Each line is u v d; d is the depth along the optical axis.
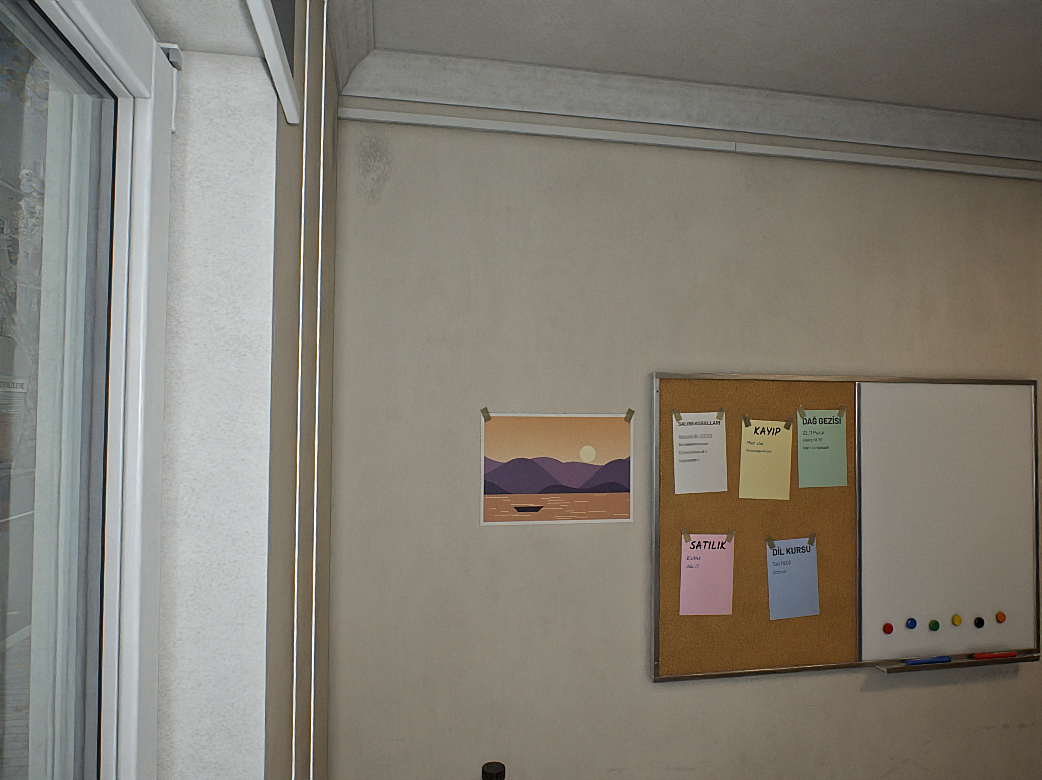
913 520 1.948
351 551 1.667
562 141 1.801
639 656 1.796
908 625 1.926
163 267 0.717
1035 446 2.028
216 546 0.771
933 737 1.955
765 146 1.895
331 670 1.649
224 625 0.770
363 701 1.661
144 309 0.669
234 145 0.788
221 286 0.780
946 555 1.965
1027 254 2.068
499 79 1.729
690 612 1.811
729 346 1.872
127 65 0.610
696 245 1.863
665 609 1.799
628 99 1.806
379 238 1.704
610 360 1.807
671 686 1.810
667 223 1.849
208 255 0.779
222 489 0.774
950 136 1.998
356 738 1.655
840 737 1.899
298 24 0.963
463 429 1.728
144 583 0.673
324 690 1.542
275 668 0.846
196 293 0.775
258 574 0.778
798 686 1.880
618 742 1.778
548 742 1.744
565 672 1.758
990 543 1.995
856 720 1.910
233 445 0.778
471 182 1.752
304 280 1.084
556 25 1.533
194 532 0.767
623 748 1.780
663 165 1.853
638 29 1.546
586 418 1.788
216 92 0.786
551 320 1.780
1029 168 2.080
